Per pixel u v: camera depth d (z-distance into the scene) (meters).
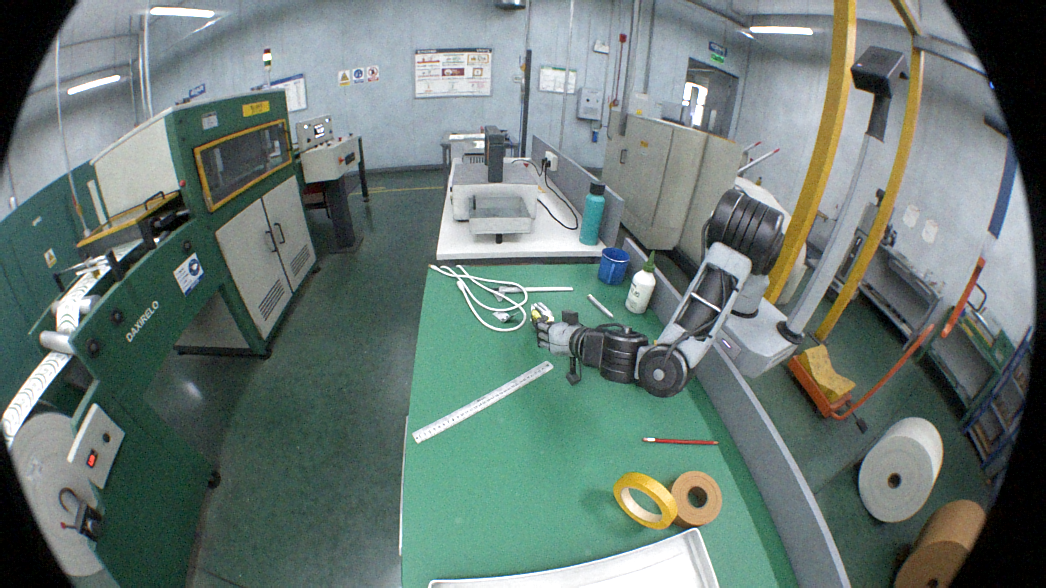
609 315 0.801
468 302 0.822
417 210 3.451
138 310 0.611
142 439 0.524
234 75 3.123
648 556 0.340
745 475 0.431
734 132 4.976
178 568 0.416
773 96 3.704
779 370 1.643
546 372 0.651
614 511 0.411
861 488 0.788
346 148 2.174
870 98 1.789
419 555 0.344
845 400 1.211
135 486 0.408
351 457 1.175
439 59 3.885
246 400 1.297
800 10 2.028
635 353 0.434
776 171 4.154
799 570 0.237
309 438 1.209
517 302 0.841
